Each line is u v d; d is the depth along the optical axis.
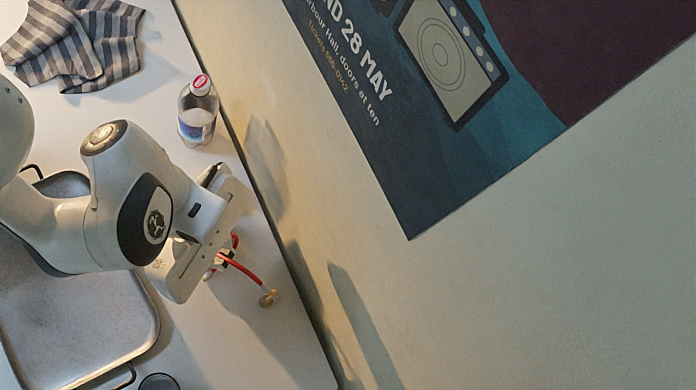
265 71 0.874
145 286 1.014
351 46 0.584
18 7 1.309
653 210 0.283
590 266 0.339
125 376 0.937
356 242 0.719
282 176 0.946
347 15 0.573
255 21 0.850
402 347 0.664
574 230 0.346
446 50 0.433
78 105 1.190
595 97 0.303
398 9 0.481
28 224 0.687
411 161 0.531
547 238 0.373
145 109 1.187
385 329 0.701
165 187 0.730
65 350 0.954
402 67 0.502
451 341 0.542
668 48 0.252
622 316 0.321
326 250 0.839
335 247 0.799
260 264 1.034
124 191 0.686
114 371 0.941
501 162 0.402
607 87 0.293
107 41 1.246
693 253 0.266
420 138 0.505
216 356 0.955
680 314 0.282
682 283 0.276
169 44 1.263
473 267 0.474
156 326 0.972
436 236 0.523
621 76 0.283
